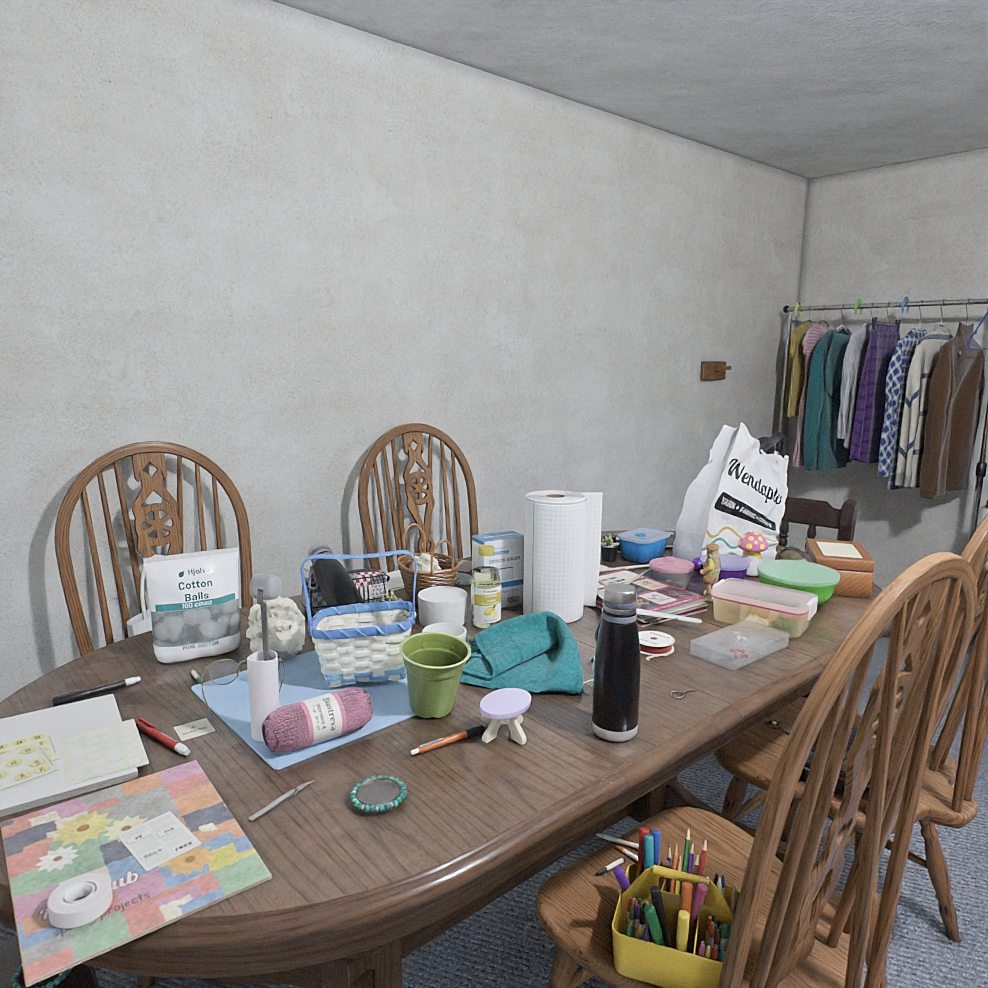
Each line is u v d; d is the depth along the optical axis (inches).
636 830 54.96
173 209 74.43
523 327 108.20
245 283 80.34
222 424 81.00
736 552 82.72
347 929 31.27
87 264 70.16
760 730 69.79
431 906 35.50
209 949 29.96
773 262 150.93
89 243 70.01
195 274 76.77
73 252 69.25
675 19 81.29
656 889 41.38
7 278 66.19
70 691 50.55
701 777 92.48
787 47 88.47
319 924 30.84
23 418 68.61
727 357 145.00
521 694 45.64
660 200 124.38
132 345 73.82
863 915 36.43
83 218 69.37
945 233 137.20
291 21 79.37
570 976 48.58
